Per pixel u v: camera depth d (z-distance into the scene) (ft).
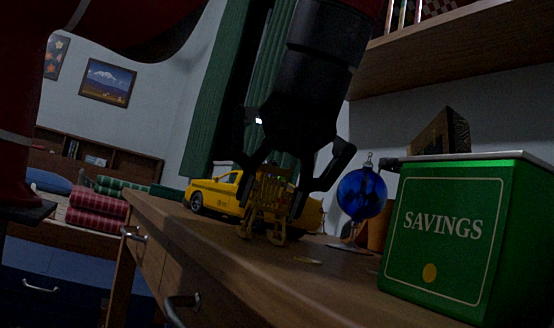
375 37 3.092
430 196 0.768
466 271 0.633
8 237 4.851
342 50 1.256
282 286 0.695
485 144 2.590
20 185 1.663
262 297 0.742
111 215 6.553
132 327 4.270
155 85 12.977
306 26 1.263
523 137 2.315
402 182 0.860
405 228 0.812
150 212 1.990
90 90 12.014
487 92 2.663
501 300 0.567
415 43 2.579
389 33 2.684
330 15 1.229
